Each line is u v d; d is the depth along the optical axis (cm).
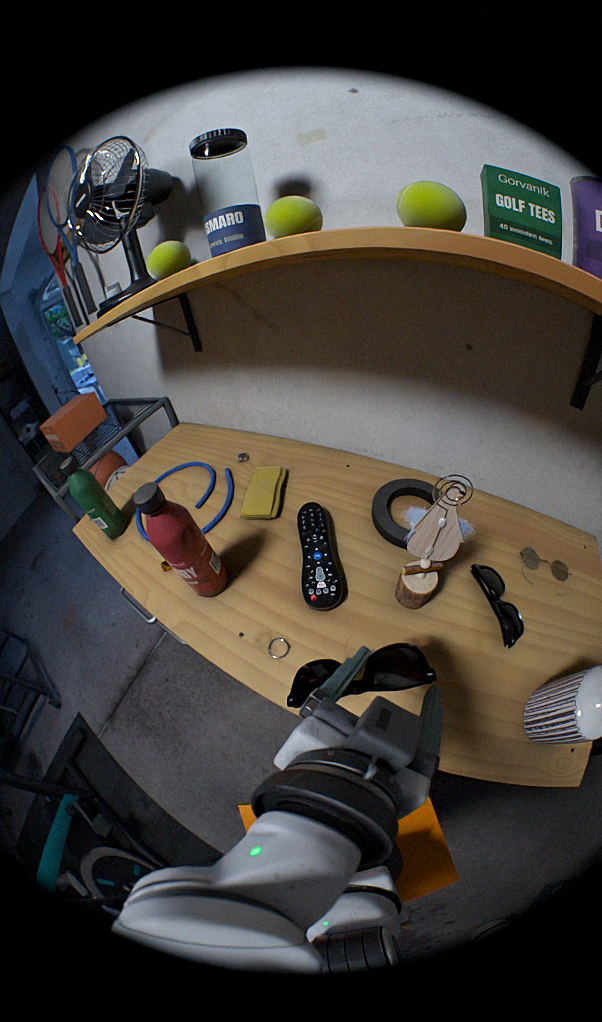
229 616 40.0
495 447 41.5
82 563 168.5
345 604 39.1
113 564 49.1
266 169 18.3
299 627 37.8
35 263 108.6
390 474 54.8
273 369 53.6
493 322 26.7
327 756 9.5
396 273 28.5
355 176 16.9
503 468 43.3
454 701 27.6
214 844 57.6
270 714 101.2
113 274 44.2
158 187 18.4
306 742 10.7
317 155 14.7
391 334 37.0
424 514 28.1
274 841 5.1
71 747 77.6
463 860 37.6
